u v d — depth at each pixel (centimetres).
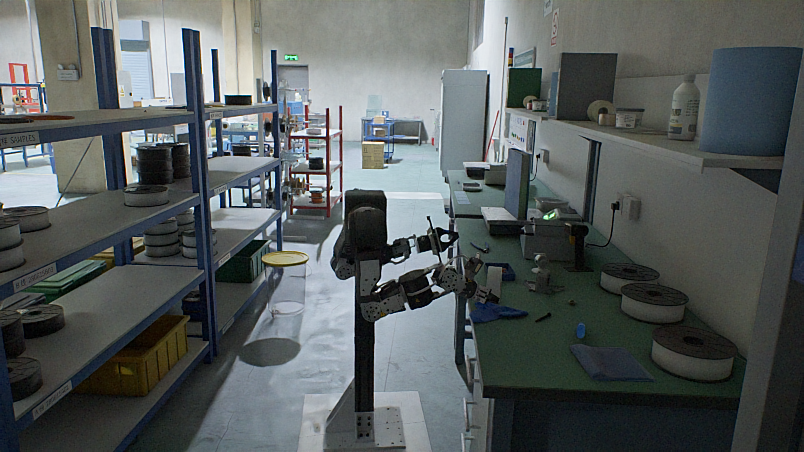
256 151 633.7
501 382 135.7
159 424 260.5
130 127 225.0
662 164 212.4
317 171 668.2
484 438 150.2
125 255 315.0
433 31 1551.8
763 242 146.6
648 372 141.6
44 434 228.4
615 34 280.7
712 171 174.5
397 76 1585.9
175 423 261.5
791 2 142.2
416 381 303.5
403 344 347.0
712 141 134.1
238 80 1421.6
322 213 701.4
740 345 155.7
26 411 171.7
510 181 281.9
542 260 216.1
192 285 289.5
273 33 1578.4
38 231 213.2
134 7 1584.2
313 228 626.3
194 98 283.8
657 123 218.4
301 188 612.0
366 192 161.4
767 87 125.1
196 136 287.7
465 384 301.5
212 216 427.6
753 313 150.0
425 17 1544.4
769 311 61.6
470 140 932.5
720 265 167.8
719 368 137.3
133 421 238.4
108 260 314.4
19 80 1652.7
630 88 249.8
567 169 360.2
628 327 169.1
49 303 253.7
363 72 1588.9
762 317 62.9
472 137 931.1
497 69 802.3
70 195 780.0
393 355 332.5
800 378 61.1
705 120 136.8
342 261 179.7
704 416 140.9
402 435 175.5
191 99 283.1
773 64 123.9
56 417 240.1
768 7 152.0
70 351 209.0
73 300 257.8
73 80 759.1
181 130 1056.5
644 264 226.7
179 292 274.6
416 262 511.4
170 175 321.0
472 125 926.5
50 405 182.3
